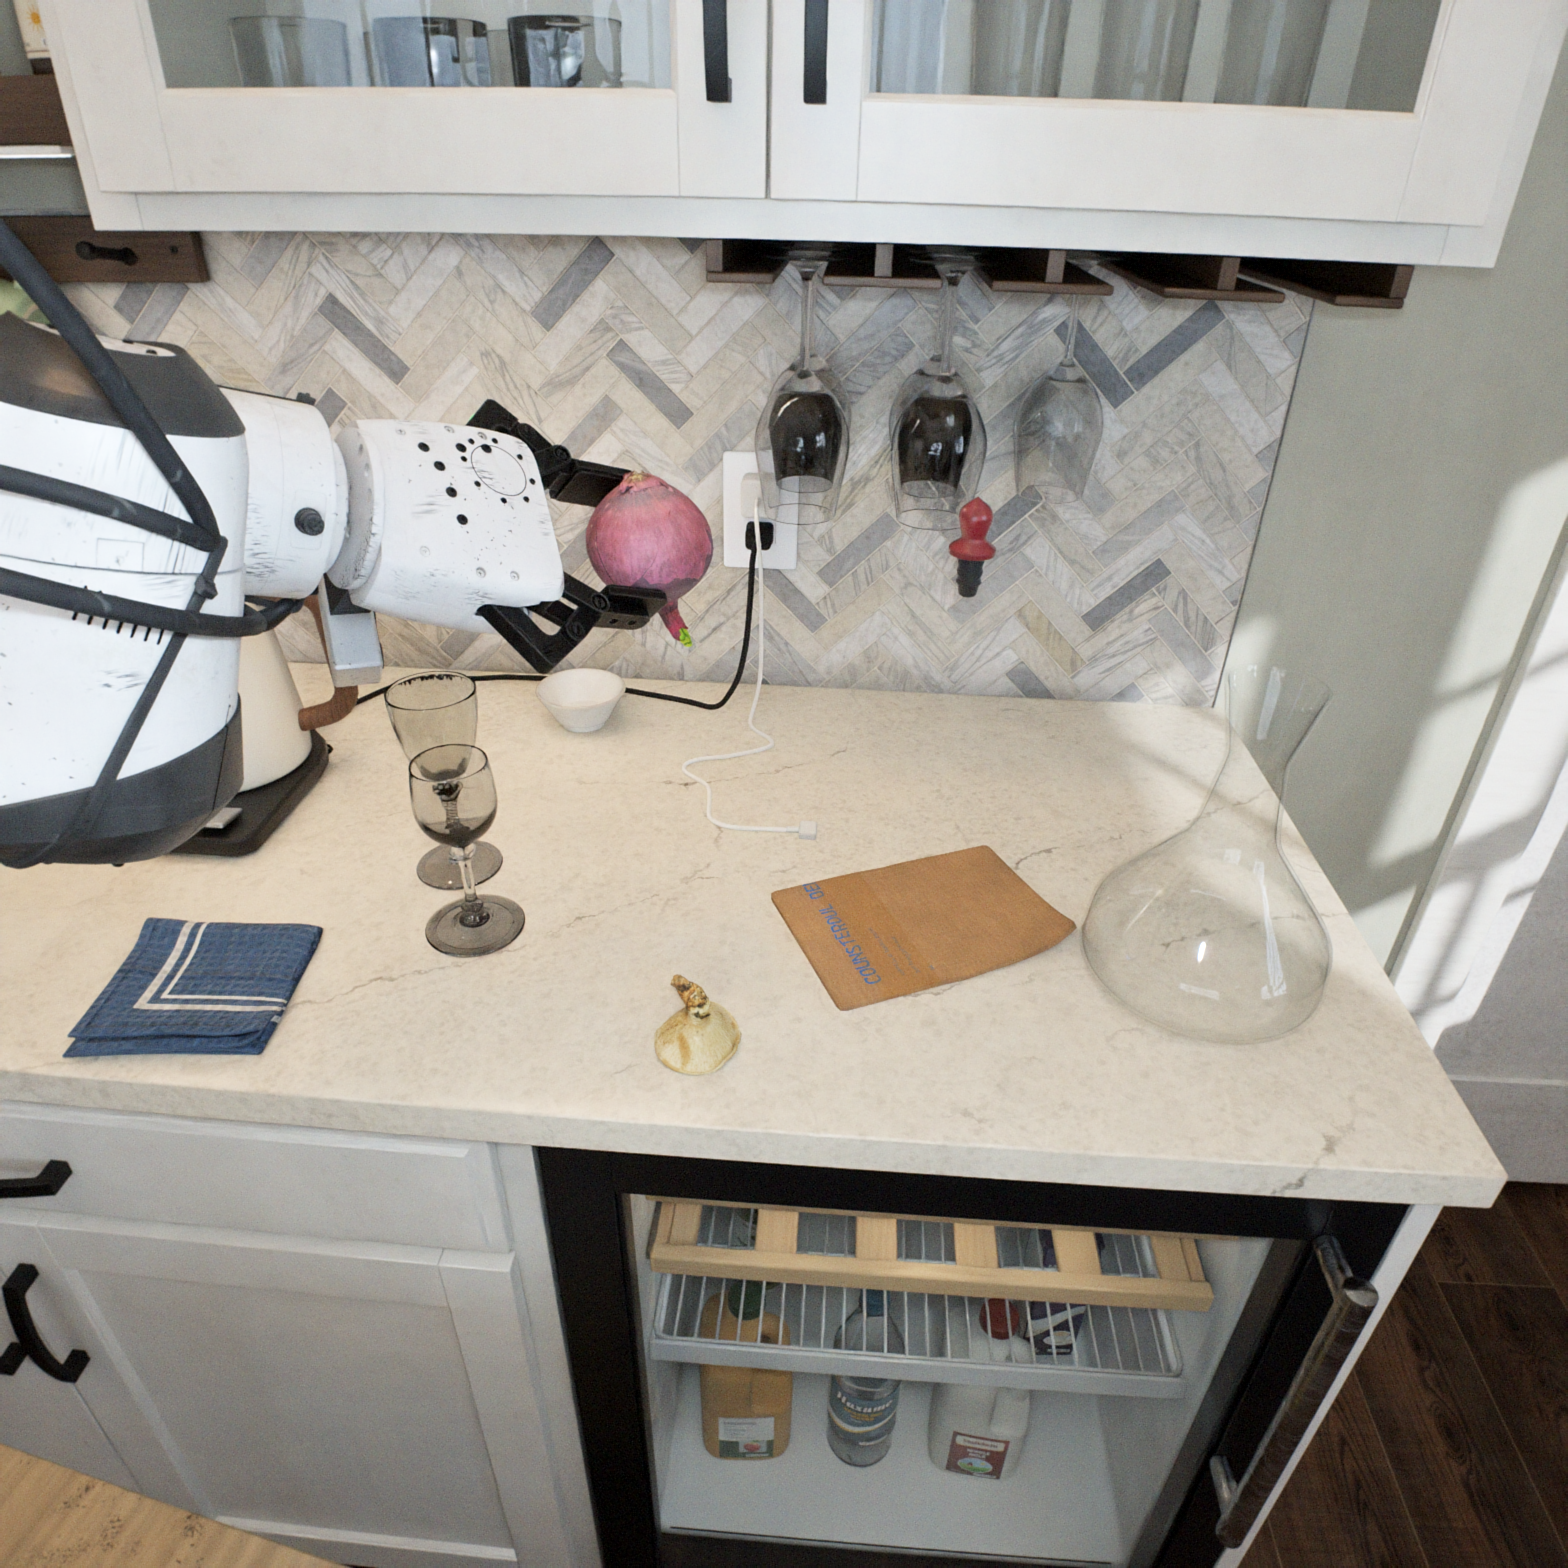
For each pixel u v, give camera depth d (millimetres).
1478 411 1017
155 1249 826
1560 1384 1438
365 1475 1017
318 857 913
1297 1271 743
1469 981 1512
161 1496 1062
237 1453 1016
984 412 1046
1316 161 649
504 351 1048
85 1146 764
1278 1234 718
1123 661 1174
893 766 1068
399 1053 719
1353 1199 665
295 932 803
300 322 1047
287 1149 746
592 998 770
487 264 1007
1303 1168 653
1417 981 1364
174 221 734
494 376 1062
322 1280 830
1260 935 847
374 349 1056
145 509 320
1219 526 1088
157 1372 946
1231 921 862
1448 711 1184
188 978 763
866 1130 671
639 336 1032
